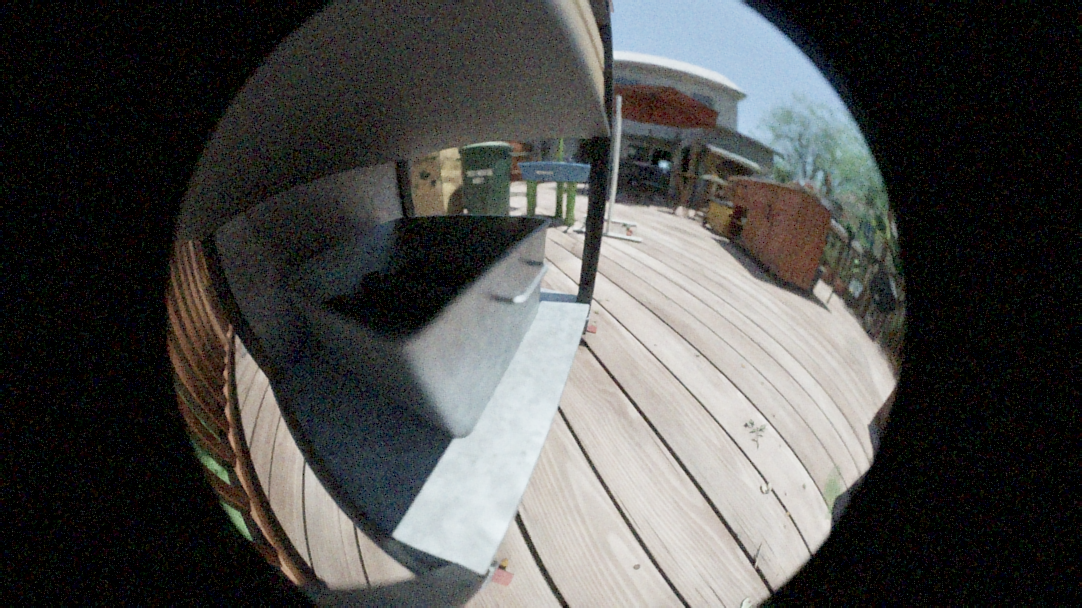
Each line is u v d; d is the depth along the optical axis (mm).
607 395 461
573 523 244
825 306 819
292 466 201
